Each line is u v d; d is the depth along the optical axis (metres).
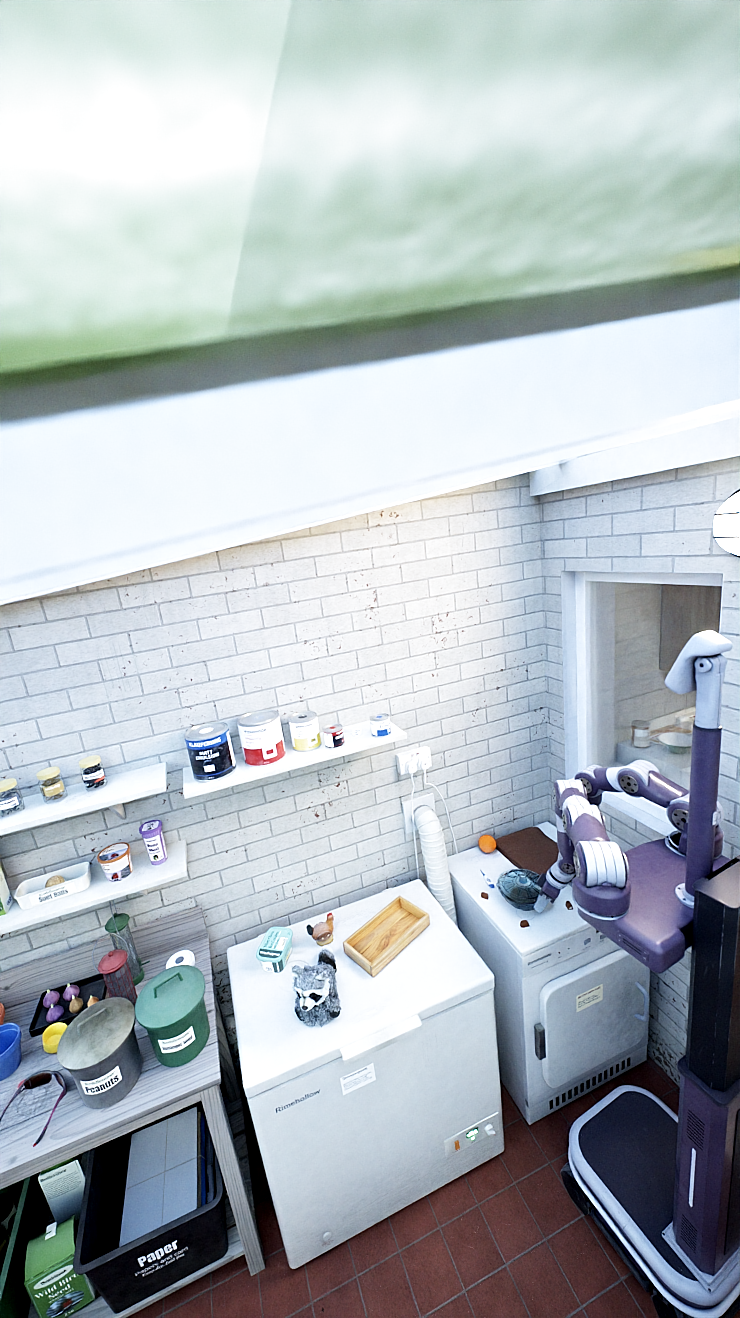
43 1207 1.670
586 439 0.322
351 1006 1.531
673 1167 1.501
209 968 1.715
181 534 0.256
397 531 1.807
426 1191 1.674
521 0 0.110
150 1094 1.331
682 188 0.213
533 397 0.304
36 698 1.540
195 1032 1.401
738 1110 1.146
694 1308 1.284
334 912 1.929
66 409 0.230
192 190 0.142
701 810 1.097
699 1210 1.237
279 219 0.165
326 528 1.722
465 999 1.544
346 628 1.820
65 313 0.188
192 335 0.233
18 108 0.106
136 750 1.668
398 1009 1.499
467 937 2.028
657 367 0.329
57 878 1.566
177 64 0.105
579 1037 1.769
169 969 1.502
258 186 0.147
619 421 0.328
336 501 0.296
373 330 0.266
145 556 0.787
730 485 1.299
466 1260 1.540
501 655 2.063
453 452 0.295
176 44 0.101
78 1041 1.300
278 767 1.623
